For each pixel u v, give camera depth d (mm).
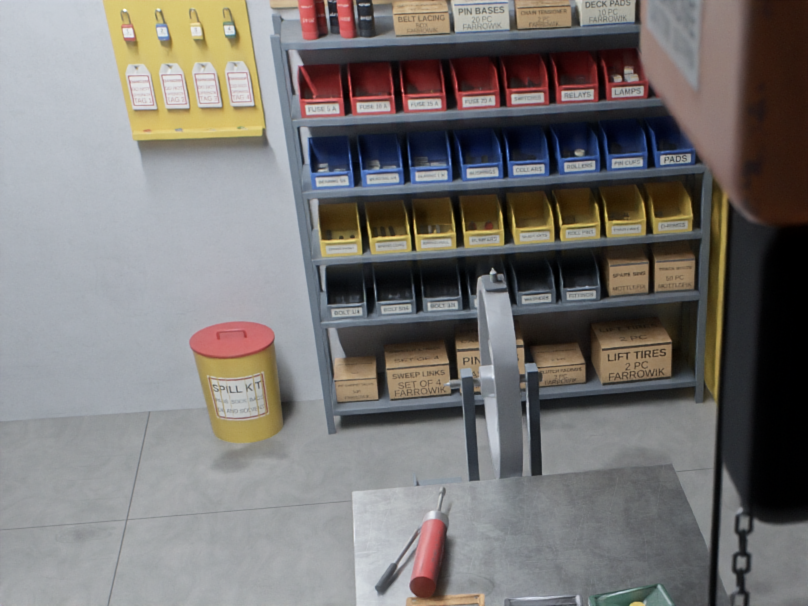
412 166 5212
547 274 5494
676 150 5128
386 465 5328
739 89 755
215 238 5377
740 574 1151
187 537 4929
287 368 5704
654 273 5434
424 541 3146
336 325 5294
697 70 838
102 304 5461
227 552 4844
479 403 5554
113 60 4999
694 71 846
